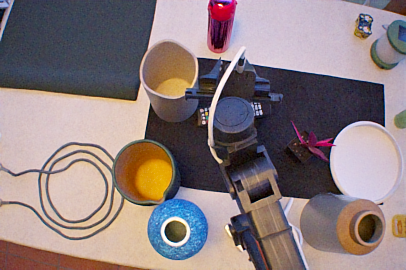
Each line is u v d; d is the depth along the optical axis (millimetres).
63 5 1001
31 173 909
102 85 934
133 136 929
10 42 979
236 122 485
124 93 930
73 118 939
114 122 936
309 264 865
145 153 813
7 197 896
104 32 981
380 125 907
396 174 896
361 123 904
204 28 990
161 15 998
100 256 869
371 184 898
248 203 495
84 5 1000
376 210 673
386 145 917
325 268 863
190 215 611
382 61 947
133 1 999
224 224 886
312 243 834
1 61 963
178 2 1007
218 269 864
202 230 616
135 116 940
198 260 869
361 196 889
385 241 874
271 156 916
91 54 968
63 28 986
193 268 865
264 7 1004
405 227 808
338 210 694
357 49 981
